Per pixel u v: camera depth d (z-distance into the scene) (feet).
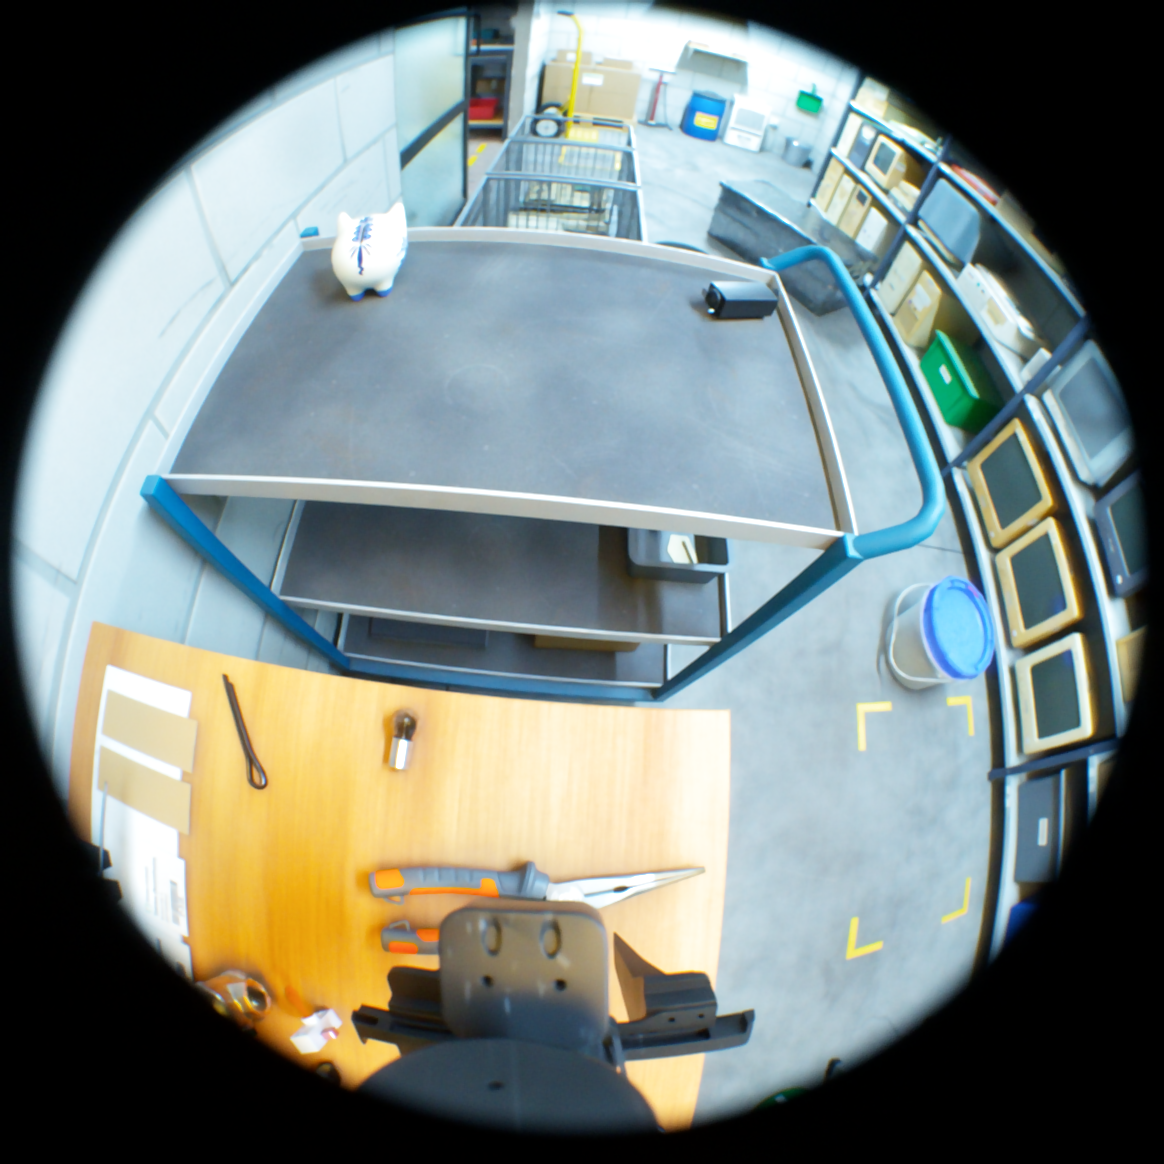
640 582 2.650
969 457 5.424
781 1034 2.835
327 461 1.435
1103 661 3.537
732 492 1.542
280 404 1.511
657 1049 0.429
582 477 1.500
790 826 3.752
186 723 1.016
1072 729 2.968
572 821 1.089
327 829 1.000
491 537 2.661
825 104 8.816
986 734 4.233
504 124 8.392
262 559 2.477
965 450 5.030
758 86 8.865
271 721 1.085
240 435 1.445
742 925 3.354
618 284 1.933
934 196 4.618
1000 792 3.944
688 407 1.668
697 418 1.651
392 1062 0.203
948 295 5.225
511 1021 0.315
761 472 1.591
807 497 1.575
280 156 1.559
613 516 1.444
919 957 3.136
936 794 3.925
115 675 1.016
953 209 4.322
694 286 1.998
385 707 1.146
